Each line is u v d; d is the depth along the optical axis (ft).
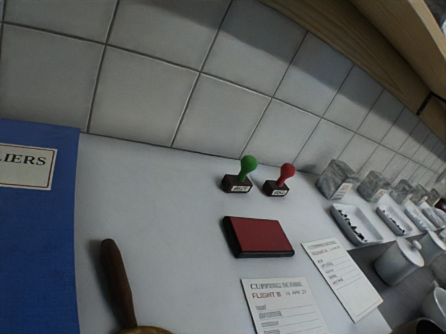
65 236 0.636
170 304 0.732
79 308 0.590
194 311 0.746
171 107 1.331
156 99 1.272
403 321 1.052
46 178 0.758
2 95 0.942
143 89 1.213
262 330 0.770
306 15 1.204
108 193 0.997
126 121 1.288
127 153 1.272
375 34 1.409
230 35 1.181
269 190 1.502
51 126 0.983
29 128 0.904
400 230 1.997
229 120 1.512
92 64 1.042
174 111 1.353
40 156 0.819
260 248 1.061
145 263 0.817
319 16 1.228
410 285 1.360
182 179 1.301
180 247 0.943
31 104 1.032
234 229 1.095
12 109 1.003
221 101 1.412
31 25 0.825
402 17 0.955
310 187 1.900
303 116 1.689
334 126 1.862
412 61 1.545
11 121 0.879
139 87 1.199
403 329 0.769
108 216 0.904
